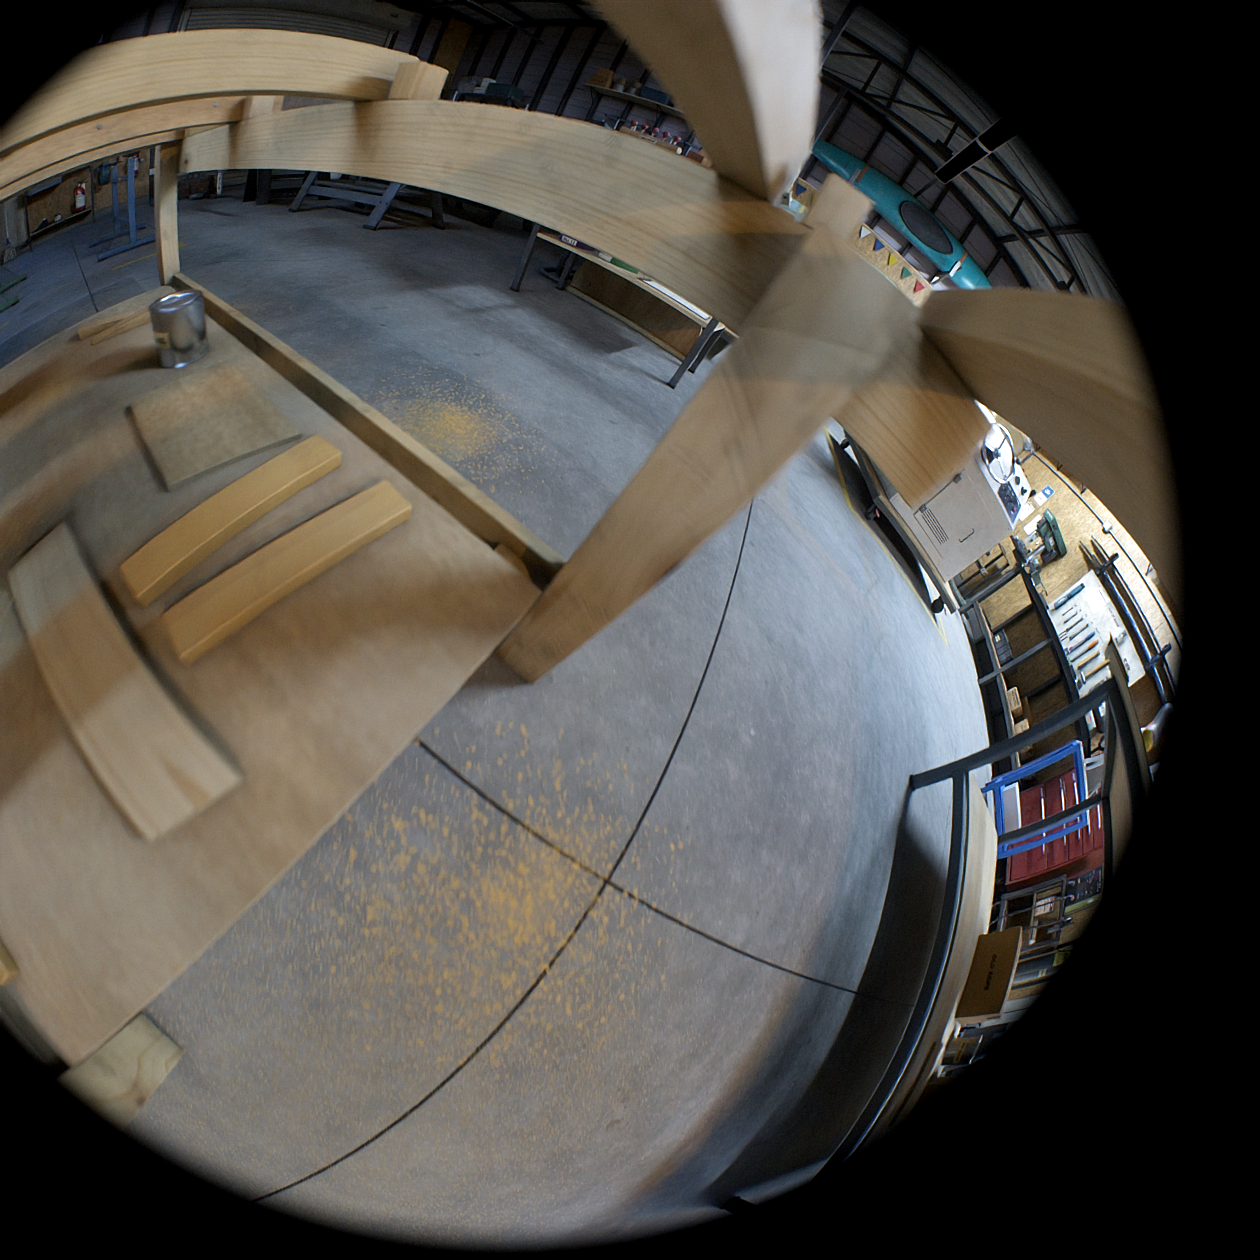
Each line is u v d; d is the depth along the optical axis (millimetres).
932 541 1441
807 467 1564
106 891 117
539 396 944
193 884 157
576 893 383
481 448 754
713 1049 245
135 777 167
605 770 487
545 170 176
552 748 483
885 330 106
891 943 369
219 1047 128
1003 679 1324
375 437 443
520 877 379
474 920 336
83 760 161
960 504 1212
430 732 447
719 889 421
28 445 241
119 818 155
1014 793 629
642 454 954
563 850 411
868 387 153
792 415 166
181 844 170
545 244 2666
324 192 1588
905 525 1495
